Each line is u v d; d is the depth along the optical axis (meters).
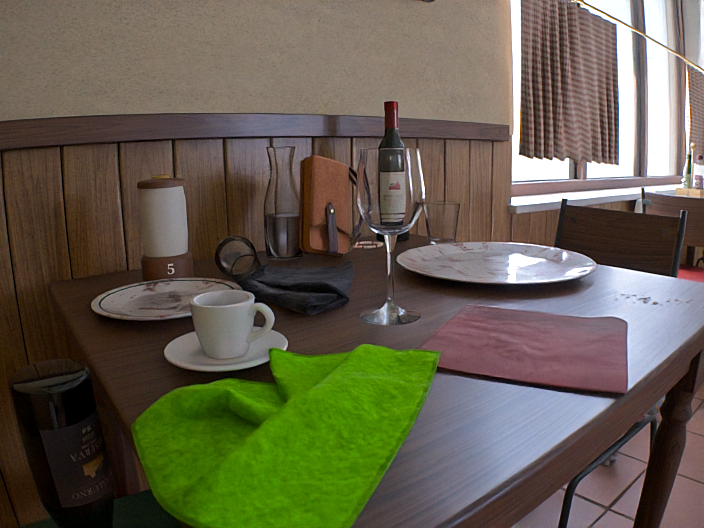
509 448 0.327
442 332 0.542
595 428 0.353
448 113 1.411
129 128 0.891
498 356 0.475
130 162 0.922
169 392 0.384
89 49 0.836
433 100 1.369
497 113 1.543
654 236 1.100
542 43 1.573
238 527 0.253
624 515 1.223
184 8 0.930
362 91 1.222
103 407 0.823
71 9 0.800
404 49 1.282
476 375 0.443
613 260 1.188
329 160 0.955
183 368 0.470
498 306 0.647
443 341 0.516
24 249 0.823
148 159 0.943
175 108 0.957
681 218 1.039
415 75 1.317
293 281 0.754
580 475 0.828
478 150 1.512
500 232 1.633
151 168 0.949
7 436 0.832
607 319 0.550
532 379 0.423
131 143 0.917
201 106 0.989
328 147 1.188
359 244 1.114
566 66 1.650
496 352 0.485
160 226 0.758
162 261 0.765
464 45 1.415
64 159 0.846
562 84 1.672
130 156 0.920
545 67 1.581
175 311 0.627
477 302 0.667
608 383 0.398
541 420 0.361
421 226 1.409
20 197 0.806
